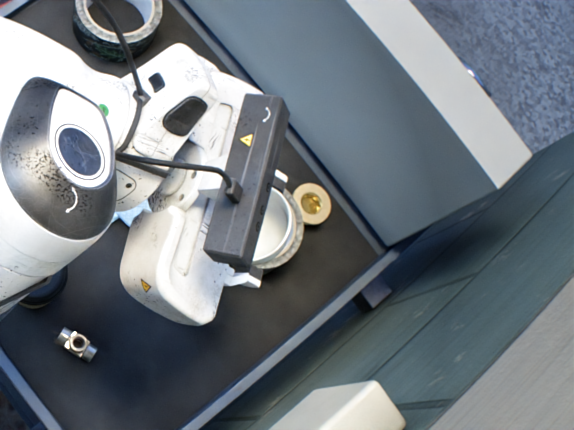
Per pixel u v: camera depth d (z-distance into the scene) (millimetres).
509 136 679
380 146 800
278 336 903
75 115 485
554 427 361
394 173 807
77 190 462
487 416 443
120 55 940
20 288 516
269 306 909
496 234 838
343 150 869
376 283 1020
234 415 1090
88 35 922
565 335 447
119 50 927
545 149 1032
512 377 462
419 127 722
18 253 480
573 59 1787
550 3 1814
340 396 568
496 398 455
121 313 906
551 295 528
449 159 710
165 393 891
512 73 1773
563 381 396
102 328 902
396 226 866
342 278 916
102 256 916
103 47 927
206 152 614
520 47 1787
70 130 476
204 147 610
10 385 1191
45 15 968
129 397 890
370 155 827
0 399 1623
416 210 811
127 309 906
